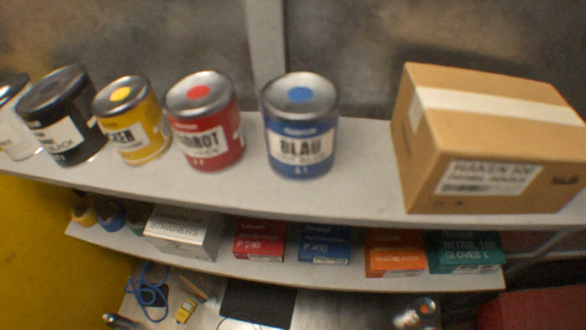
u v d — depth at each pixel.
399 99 0.434
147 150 0.448
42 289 0.737
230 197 0.416
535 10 0.316
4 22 0.438
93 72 0.543
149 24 0.447
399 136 0.432
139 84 0.422
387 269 0.608
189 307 1.098
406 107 0.396
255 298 1.151
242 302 1.139
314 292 1.163
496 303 1.007
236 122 0.414
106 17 0.437
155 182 0.440
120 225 0.771
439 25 0.382
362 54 0.449
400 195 0.403
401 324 1.032
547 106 0.323
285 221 0.732
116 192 0.438
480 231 0.639
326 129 0.360
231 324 1.076
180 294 1.165
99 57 0.510
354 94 0.515
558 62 0.365
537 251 0.900
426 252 0.693
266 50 0.444
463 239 0.630
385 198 0.401
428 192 0.334
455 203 0.347
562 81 0.389
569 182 0.287
